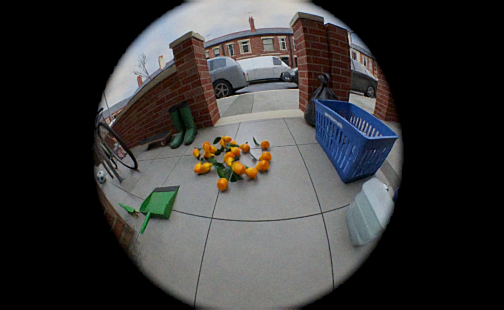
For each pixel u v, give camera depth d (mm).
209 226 373
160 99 1035
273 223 353
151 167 787
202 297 143
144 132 1344
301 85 1014
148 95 985
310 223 315
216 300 141
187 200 484
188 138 947
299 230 308
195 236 338
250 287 183
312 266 195
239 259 266
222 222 384
